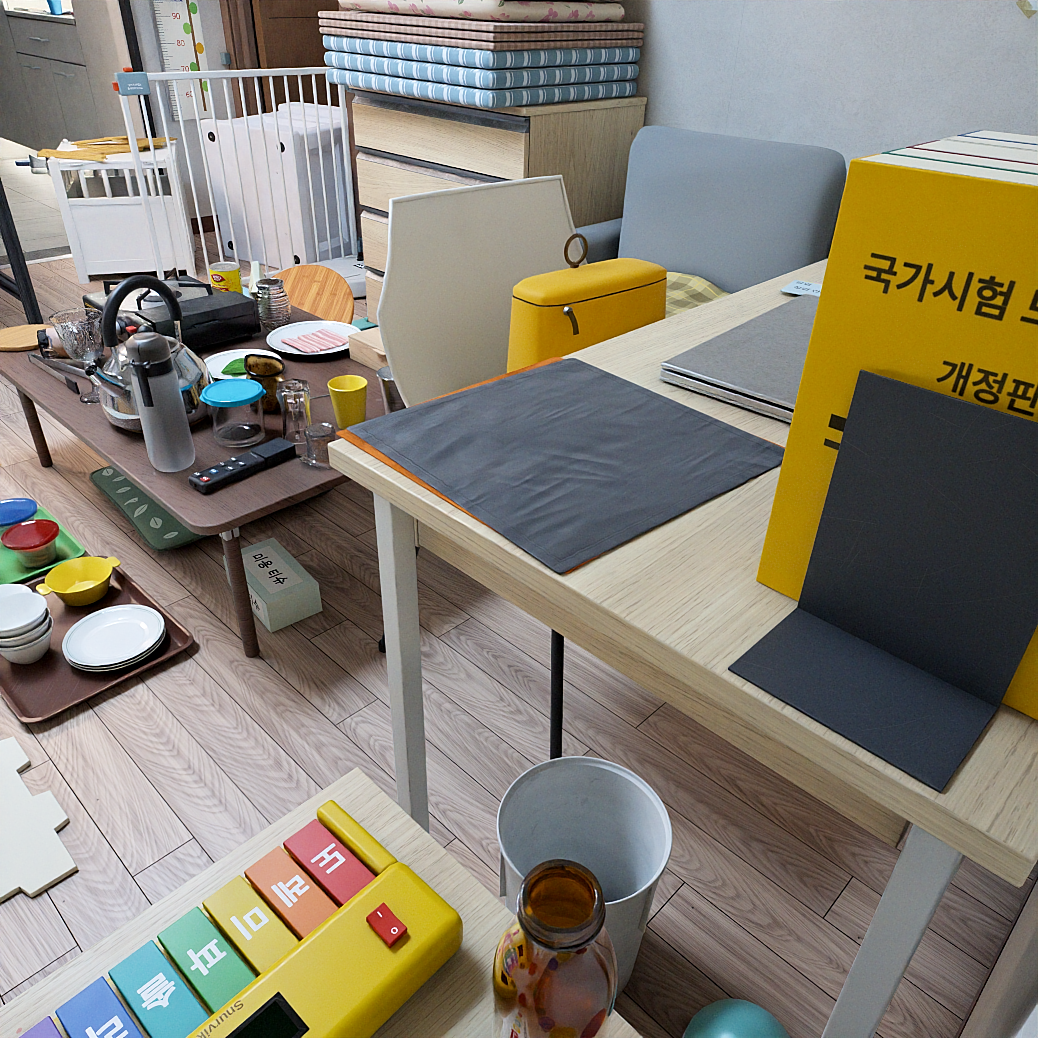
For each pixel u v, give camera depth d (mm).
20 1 4459
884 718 440
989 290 384
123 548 1805
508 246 1324
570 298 1057
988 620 435
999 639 435
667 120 2393
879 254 412
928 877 446
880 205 404
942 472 423
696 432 722
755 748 554
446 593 1706
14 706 1379
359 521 1925
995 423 397
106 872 1154
